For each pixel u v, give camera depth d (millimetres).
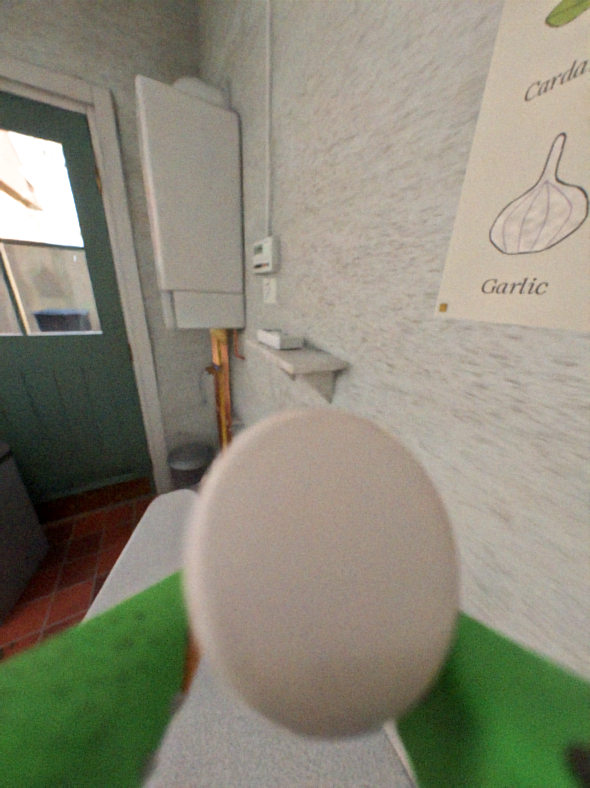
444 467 372
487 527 330
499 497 313
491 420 310
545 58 230
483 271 294
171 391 1579
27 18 917
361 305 475
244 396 1246
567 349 244
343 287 512
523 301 266
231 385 1451
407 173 362
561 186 232
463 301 317
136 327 1369
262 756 272
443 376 355
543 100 235
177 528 525
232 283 995
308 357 542
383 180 398
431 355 367
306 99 537
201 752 272
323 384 574
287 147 624
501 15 252
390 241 402
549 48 228
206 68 1096
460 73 291
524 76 244
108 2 989
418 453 408
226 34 860
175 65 1131
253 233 881
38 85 965
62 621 1076
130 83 1085
